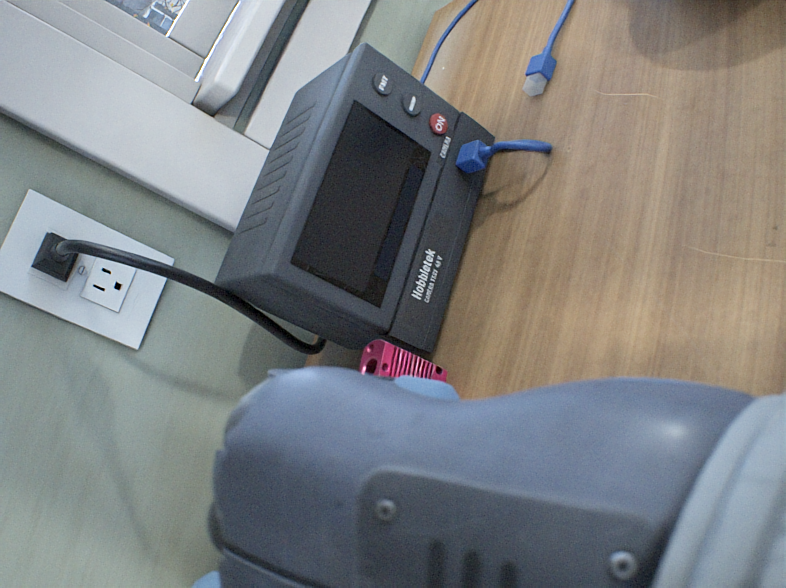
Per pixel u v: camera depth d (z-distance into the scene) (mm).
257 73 480
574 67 361
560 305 293
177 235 437
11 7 352
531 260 323
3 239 364
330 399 92
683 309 237
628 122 305
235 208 449
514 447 74
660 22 314
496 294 334
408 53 574
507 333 314
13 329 366
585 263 291
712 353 219
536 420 75
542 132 360
